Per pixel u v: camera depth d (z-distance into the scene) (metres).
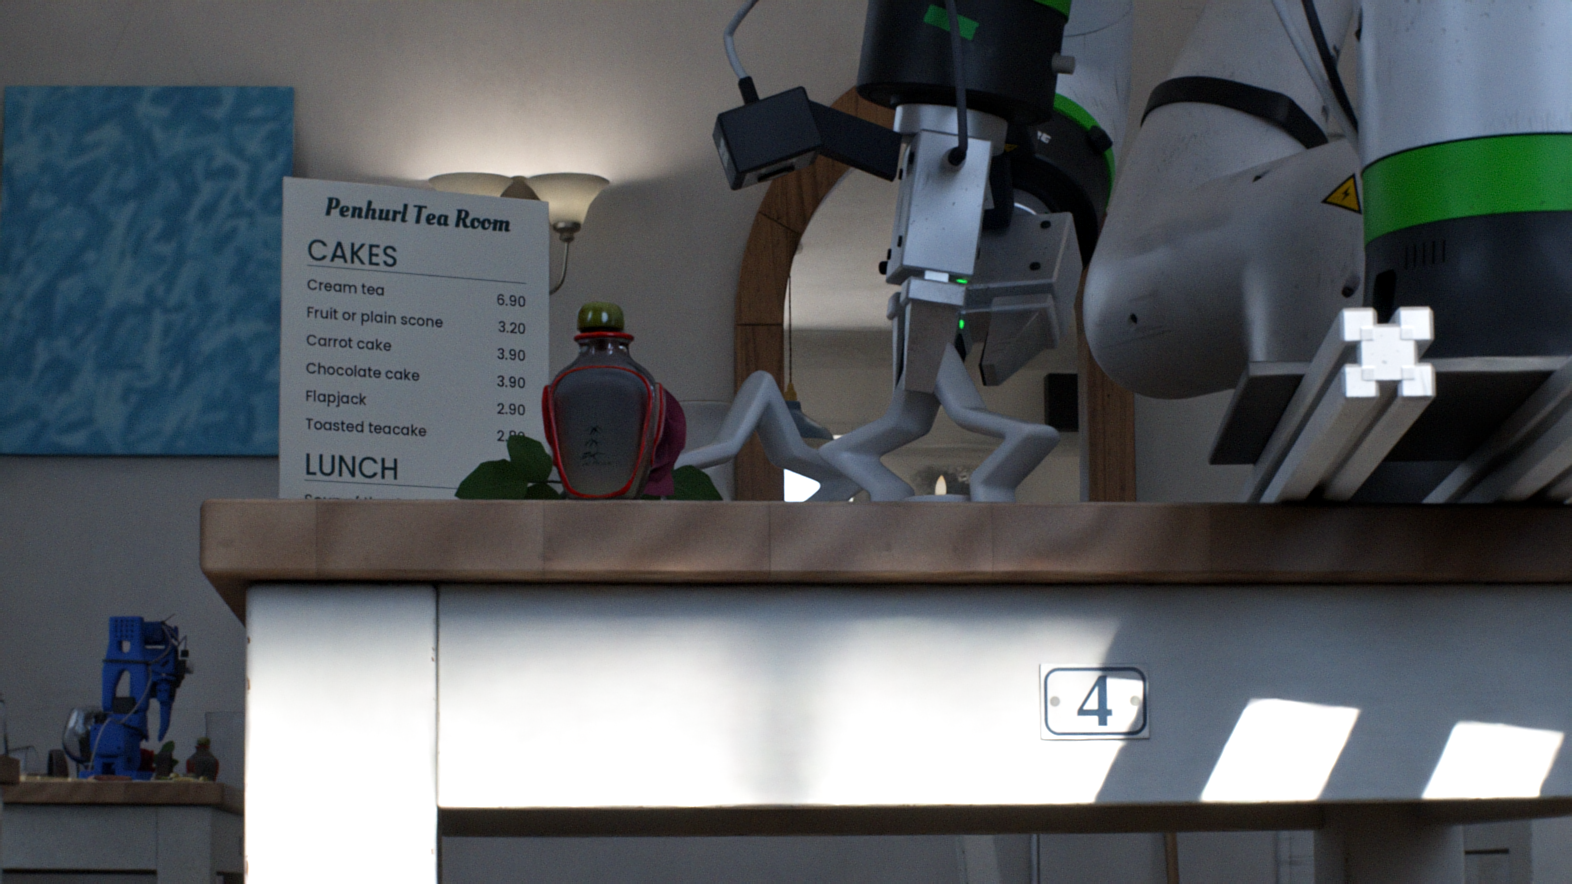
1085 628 1.328
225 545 1.276
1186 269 2.017
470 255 1.737
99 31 6.231
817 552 1.298
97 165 6.153
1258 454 1.413
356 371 1.700
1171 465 6.289
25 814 4.441
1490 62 1.270
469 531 1.286
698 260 6.267
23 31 6.219
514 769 1.300
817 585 1.321
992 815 1.949
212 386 6.118
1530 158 1.262
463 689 1.302
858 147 1.671
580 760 1.303
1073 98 1.885
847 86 6.333
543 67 6.290
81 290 6.121
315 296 1.694
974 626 1.324
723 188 6.288
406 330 1.715
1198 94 2.126
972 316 1.789
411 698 1.293
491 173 6.068
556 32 6.301
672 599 1.314
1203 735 1.327
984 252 1.809
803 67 6.331
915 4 1.647
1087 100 1.893
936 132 1.644
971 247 1.642
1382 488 1.890
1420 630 1.341
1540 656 1.345
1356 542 1.319
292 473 1.677
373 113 6.253
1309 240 1.924
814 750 1.312
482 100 6.273
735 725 1.310
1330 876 1.950
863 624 1.320
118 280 6.128
